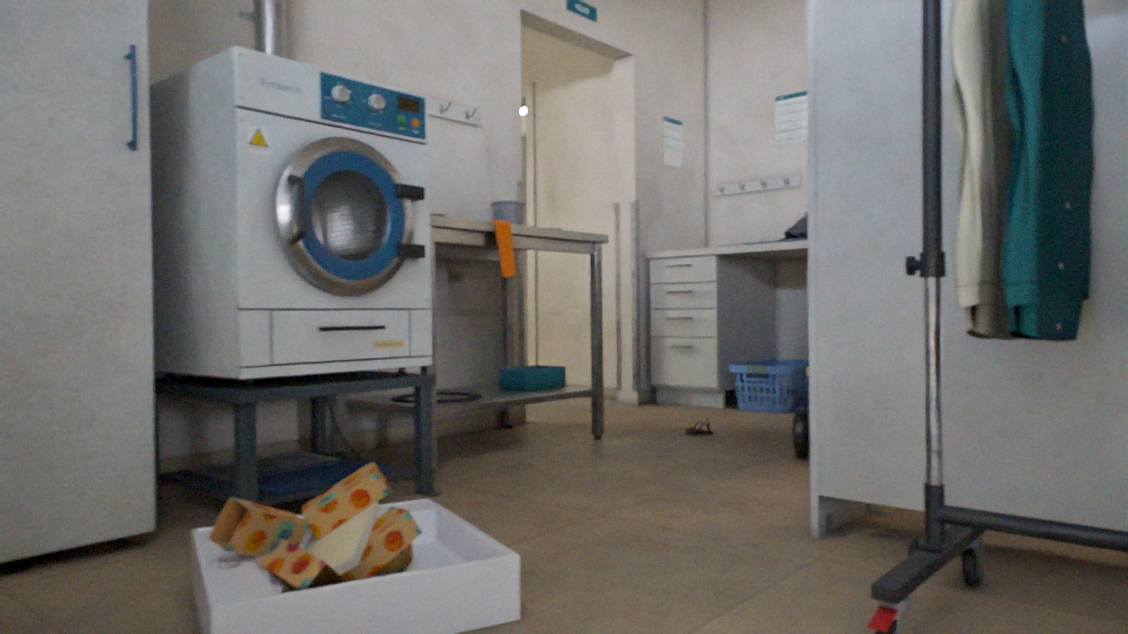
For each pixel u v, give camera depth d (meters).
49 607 1.502
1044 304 1.211
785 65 4.847
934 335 1.368
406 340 2.326
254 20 2.859
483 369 3.703
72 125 1.766
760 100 4.959
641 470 2.714
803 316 4.790
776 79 4.887
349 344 2.179
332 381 2.210
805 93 4.762
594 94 5.003
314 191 2.061
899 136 1.753
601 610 1.444
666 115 4.867
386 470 2.330
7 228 1.674
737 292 4.548
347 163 2.133
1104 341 1.512
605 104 4.946
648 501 2.269
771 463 2.817
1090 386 1.528
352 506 1.544
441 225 2.688
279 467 2.452
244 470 1.955
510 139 3.843
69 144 1.761
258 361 1.983
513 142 3.858
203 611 1.319
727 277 4.462
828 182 1.860
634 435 3.486
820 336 1.877
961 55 1.118
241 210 1.951
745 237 5.038
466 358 3.623
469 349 3.637
